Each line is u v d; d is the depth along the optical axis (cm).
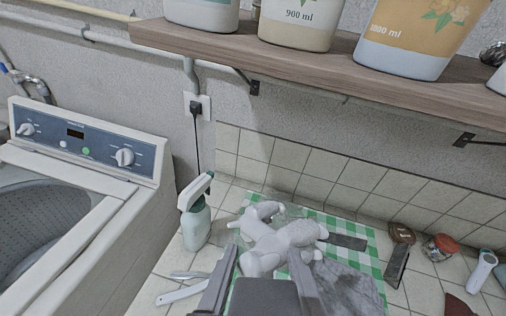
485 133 46.1
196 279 50.9
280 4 22.4
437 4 18.4
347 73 21.0
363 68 23.1
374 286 53.8
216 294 14.0
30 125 69.3
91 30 58.1
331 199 72.4
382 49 21.7
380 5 20.6
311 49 24.7
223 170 77.3
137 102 69.6
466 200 59.3
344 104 49.9
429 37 19.8
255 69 22.9
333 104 53.6
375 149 58.2
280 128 61.8
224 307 14.6
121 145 65.9
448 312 52.4
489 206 58.6
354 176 64.1
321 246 61.9
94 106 75.8
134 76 63.7
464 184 57.8
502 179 54.3
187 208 43.1
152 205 66.7
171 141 76.8
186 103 63.9
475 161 53.2
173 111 68.1
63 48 64.0
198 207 45.5
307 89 50.1
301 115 57.6
